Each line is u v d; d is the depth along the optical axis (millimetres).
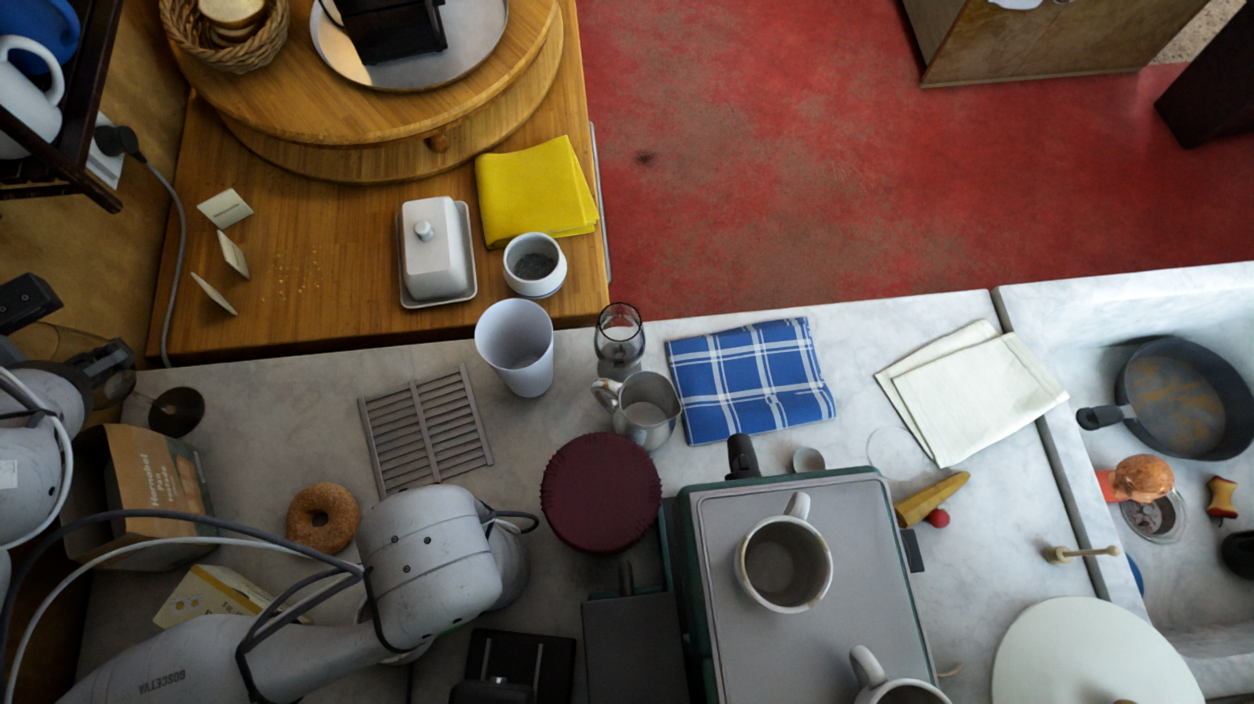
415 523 471
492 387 856
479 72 934
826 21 2318
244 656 449
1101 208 2041
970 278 1943
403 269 883
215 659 454
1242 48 1873
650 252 1961
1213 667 730
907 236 1994
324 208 983
